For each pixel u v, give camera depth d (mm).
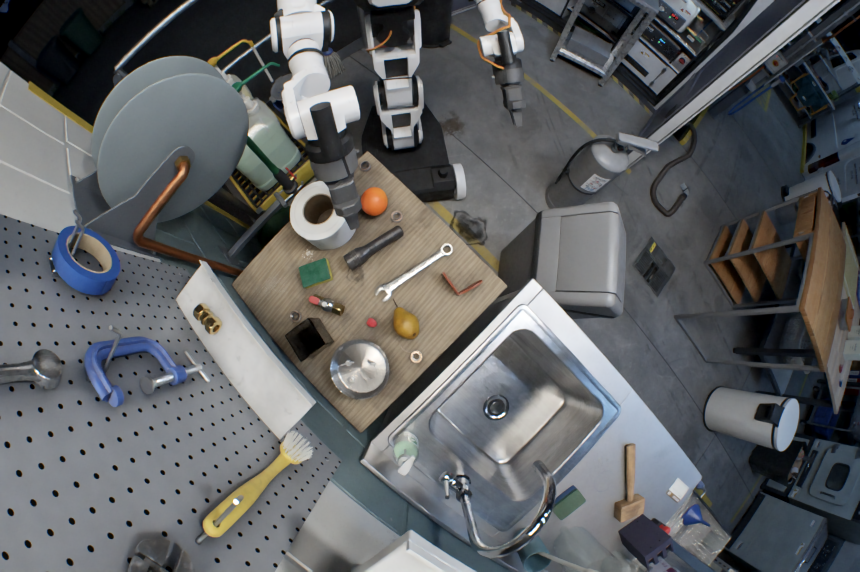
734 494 1742
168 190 383
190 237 692
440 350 788
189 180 464
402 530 508
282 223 1166
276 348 737
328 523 375
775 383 1563
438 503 700
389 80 989
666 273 1823
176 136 365
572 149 1837
